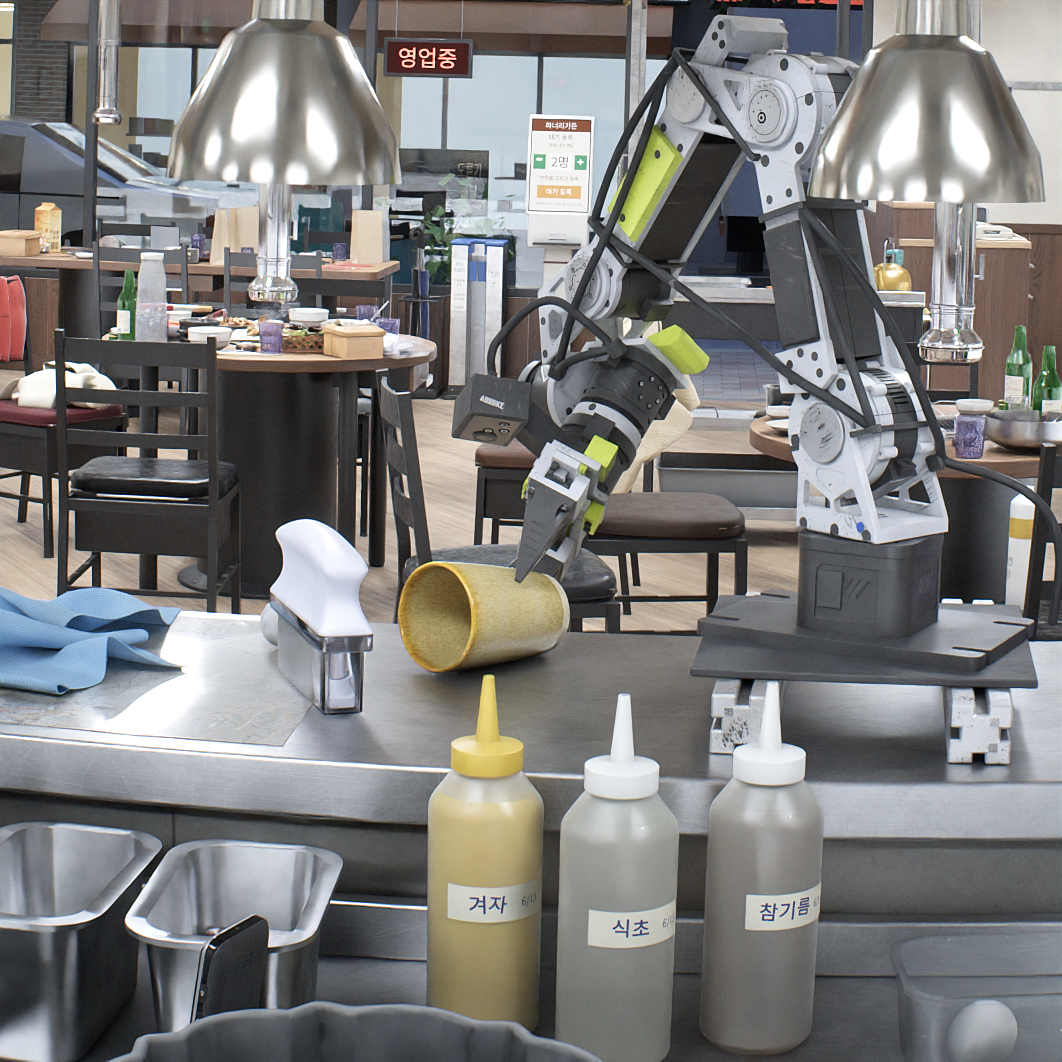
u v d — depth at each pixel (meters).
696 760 1.303
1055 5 10.847
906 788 1.257
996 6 10.864
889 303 6.989
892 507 1.489
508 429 1.612
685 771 1.279
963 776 1.268
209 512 5.279
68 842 1.255
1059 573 1.431
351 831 1.336
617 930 1.140
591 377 1.693
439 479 8.242
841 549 1.424
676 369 1.662
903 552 1.408
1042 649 1.599
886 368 1.480
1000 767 1.286
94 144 11.142
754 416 7.177
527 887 1.186
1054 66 10.842
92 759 1.285
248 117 1.329
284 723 1.353
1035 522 3.738
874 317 1.499
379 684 1.466
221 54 1.369
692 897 1.323
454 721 1.379
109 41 9.739
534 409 1.621
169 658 1.506
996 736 1.291
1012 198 1.308
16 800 1.348
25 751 1.288
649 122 1.584
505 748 1.200
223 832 1.340
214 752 1.283
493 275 10.672
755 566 6.715
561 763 1.290
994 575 4.560
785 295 1.482
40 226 9.832
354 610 1.382
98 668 1.434
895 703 1.443
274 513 6.094
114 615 1.539
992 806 1.254
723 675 1.359
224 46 1.373
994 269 8.981
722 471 7.061
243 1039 0.989
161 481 5.354
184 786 1.282
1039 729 1.373
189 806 1.282
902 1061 1.163
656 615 5.995
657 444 5.906
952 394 5.717
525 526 1.525
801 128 1.483
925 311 7.368
